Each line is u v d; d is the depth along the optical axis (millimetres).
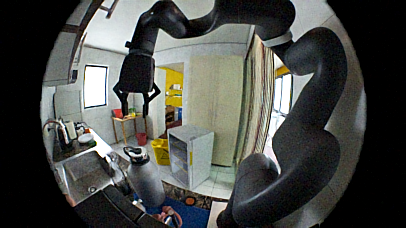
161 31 1362
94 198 67
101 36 914
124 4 515
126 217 72
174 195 361
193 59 1617
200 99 1689
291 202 57
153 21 159
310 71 126
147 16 153
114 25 817
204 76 1613
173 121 4470
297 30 205
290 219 115
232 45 1772
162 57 2244
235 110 1556
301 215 87
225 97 1571
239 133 1999
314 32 66
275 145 144
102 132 1713
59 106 455
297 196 55
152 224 80
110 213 62
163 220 214
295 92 305
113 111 1920
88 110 1330
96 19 481
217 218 239
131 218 76
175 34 228
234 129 1599
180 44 1965
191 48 2014
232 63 1459
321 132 65
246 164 186
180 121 4804
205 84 1629
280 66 2494
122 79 207
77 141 465
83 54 923
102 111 1719
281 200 65
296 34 221
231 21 153
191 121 1792
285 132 127
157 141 1813
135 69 212
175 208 289
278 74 2779
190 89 1712
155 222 85
